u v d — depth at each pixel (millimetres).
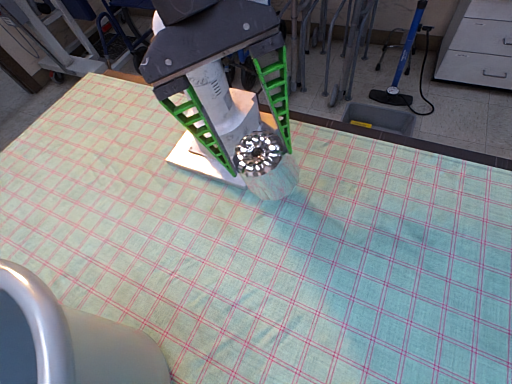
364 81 1690
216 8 241
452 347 377
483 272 420
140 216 551
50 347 187
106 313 460
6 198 620
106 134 689
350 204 507
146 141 658
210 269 476
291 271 457
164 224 534
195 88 445
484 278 416
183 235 517
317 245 475
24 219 583
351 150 569
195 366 404
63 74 2079
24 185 634
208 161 581
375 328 400
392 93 1479
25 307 204
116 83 797
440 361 371
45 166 657
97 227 550
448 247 446
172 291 465
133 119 705
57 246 539
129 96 757
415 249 450
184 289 464
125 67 2101
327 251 467
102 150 661
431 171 521
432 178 513
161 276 481
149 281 479
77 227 556
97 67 1813
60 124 732
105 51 1649
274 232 497
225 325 427
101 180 613
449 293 411
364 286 431
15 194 623
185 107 287
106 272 498
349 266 450
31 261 529
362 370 376
